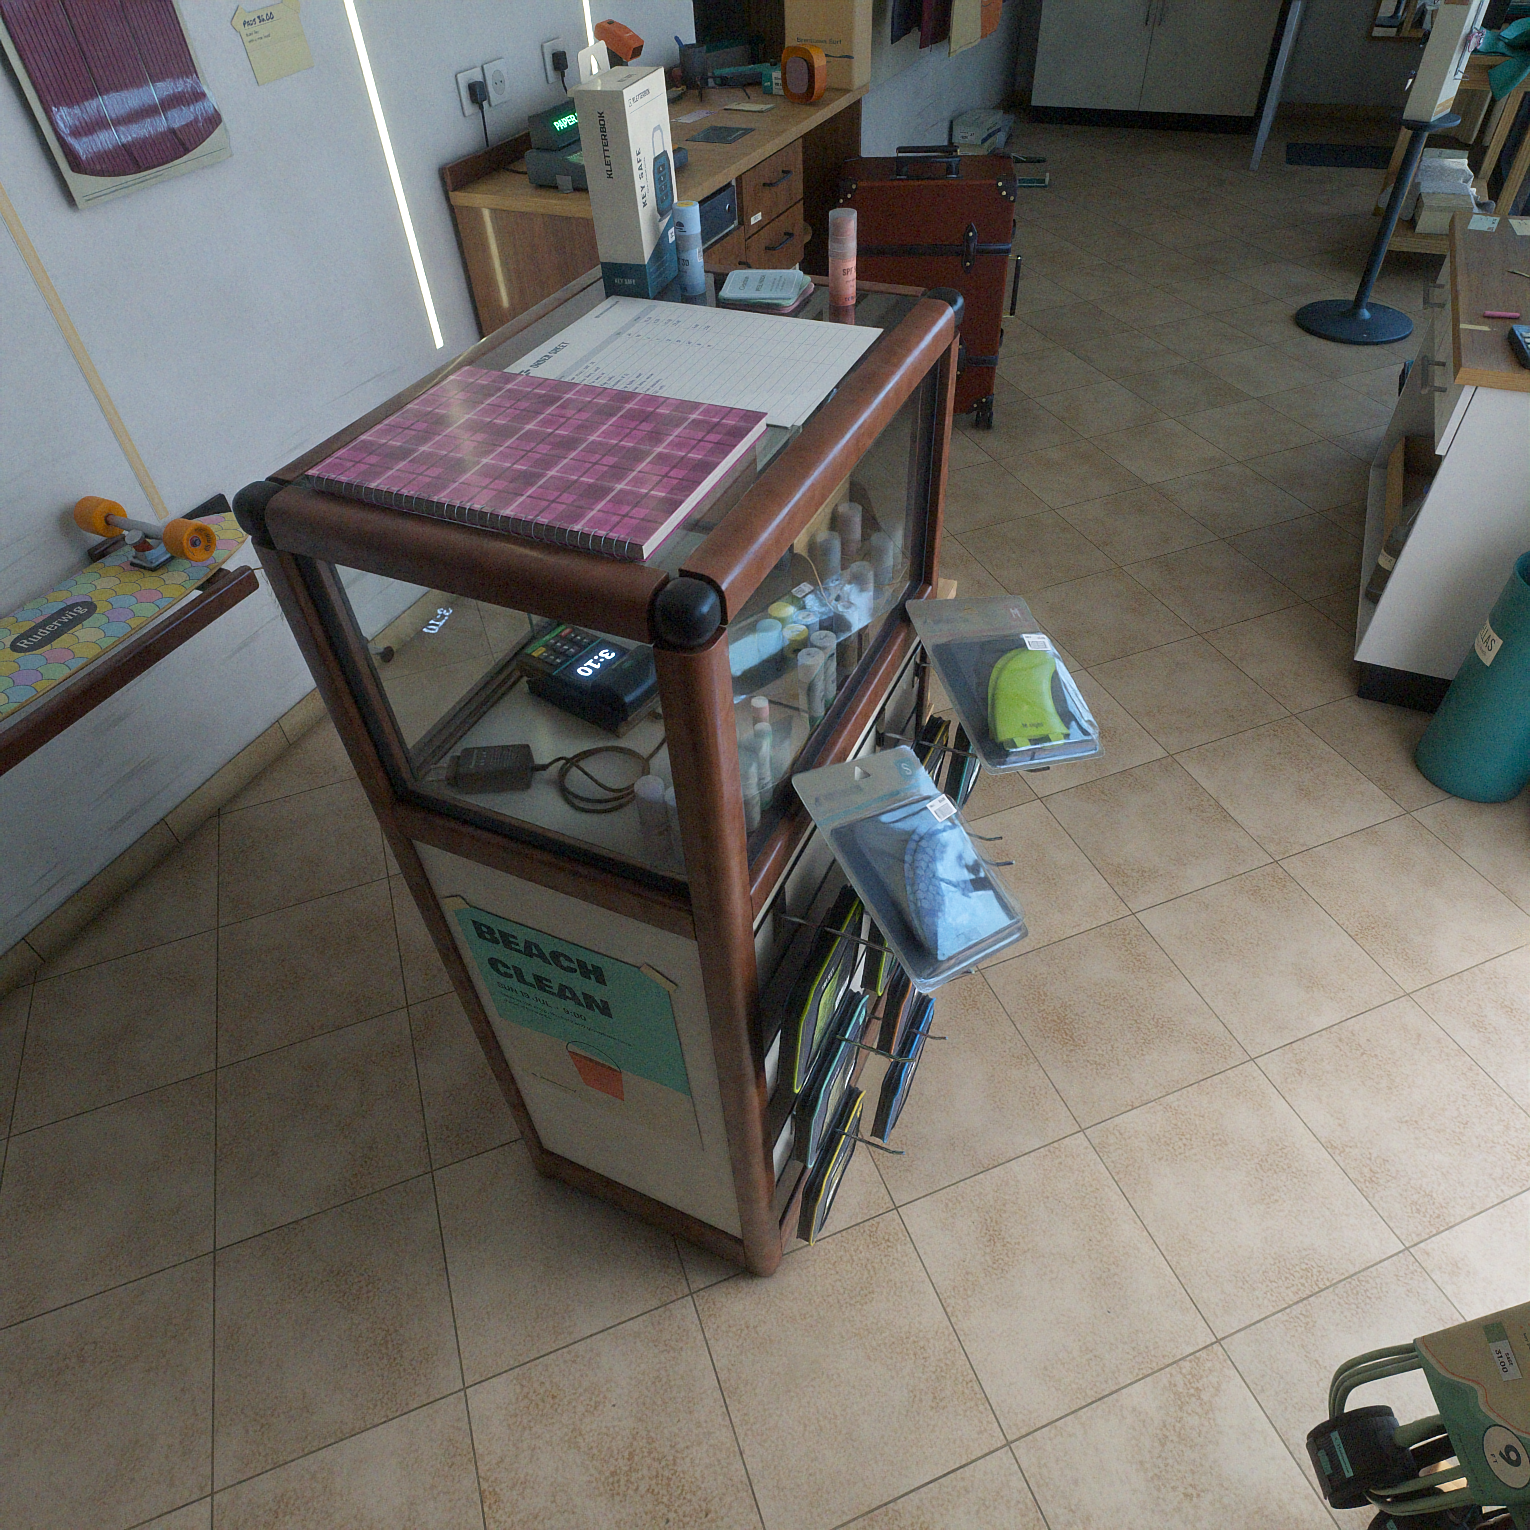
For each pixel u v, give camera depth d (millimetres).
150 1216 1601
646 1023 1104
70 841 1955
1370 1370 830
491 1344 1447
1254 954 1856
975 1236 1523
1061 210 4935
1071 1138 1625
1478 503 1968
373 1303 1494
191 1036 1833
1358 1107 1640
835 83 2921
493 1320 1470
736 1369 1411
